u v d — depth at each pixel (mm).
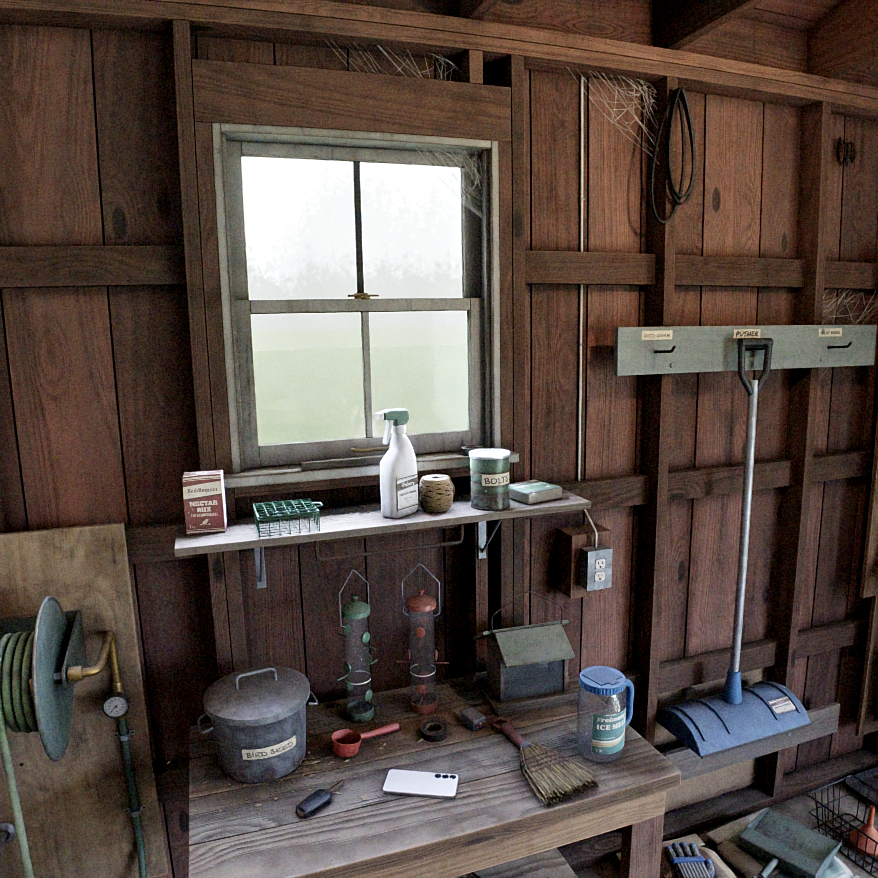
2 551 1502
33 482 1603
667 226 1960
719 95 2051
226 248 1583
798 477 2309
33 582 1533
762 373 2082
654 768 1518
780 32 2072
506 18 1782
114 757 1654
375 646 1963
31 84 1472
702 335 2034
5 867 1603
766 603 2441
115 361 1623
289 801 1436
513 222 1804
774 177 2168
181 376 1678
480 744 1632
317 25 1568
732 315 2194
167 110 1574
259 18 1525
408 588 1969
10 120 1470
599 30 1873
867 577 2449
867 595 2464
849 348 2242
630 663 2278
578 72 1865
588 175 1954
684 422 2197
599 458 2110
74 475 1631
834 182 2258
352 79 1615
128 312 1616
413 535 1948
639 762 1542
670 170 1890
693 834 2301
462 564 2012
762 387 2280
